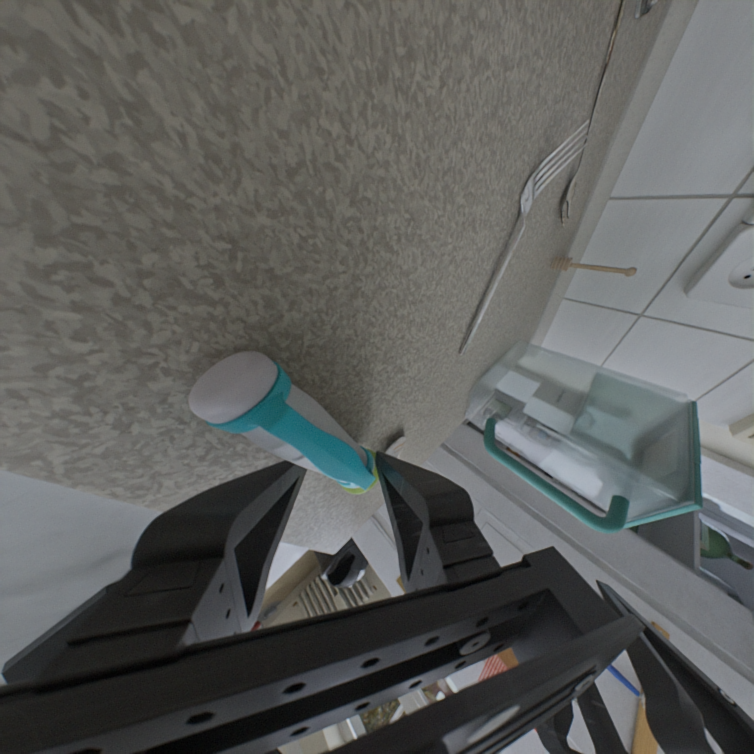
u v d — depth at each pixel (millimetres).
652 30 187
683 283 275
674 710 77
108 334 51
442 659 53
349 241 85
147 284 52
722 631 631
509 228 172
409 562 86
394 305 122
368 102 66
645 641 101
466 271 158
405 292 123
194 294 60
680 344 309
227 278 64
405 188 91
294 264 75
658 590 718
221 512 53
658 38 191
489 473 1102
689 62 192
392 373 153
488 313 226
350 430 149
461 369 248
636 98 219
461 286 163
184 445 77
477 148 108
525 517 909
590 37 128
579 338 409
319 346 100
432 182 99
